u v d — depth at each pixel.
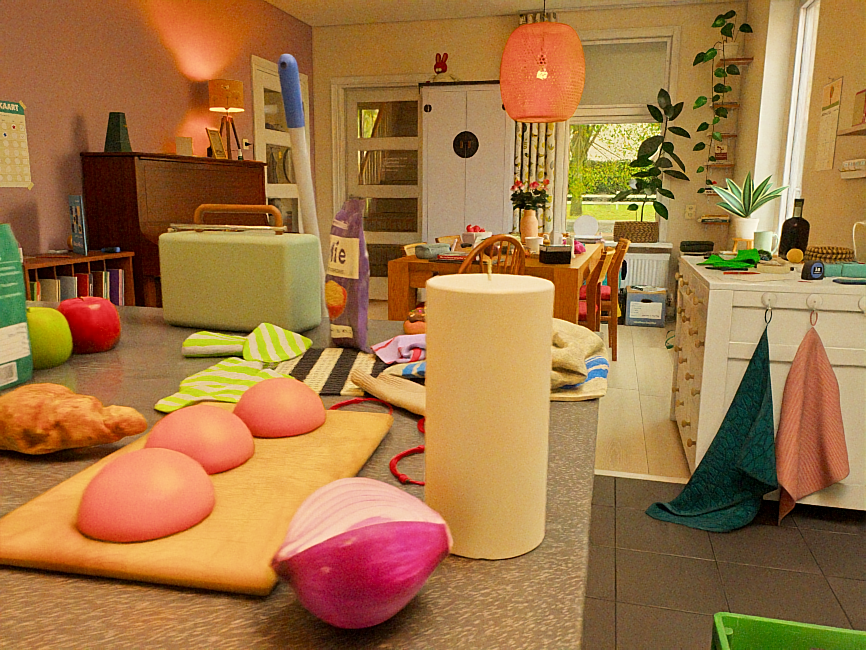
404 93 6.703
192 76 4.885
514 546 0.383
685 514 2.392
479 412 0.366
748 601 1.902
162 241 1.007
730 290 2.284
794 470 2.188
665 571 2.051
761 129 5.001
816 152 3.528
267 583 0.340
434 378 0.380
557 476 0.495
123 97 4.216
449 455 0.378
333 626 0.323
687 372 2.733
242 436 0.475
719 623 0.960
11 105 3.440
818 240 3.411
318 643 0.311
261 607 0.337
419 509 0.337
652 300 5.755
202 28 4.970
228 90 4.829
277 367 0.787
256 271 0.958
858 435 2.272
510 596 0.348
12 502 0.449
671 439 3.153
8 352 0.703
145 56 4.391
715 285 2.290
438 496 0.389
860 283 2.253
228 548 0.362
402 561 0.298
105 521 0.365
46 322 0.775
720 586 1.974
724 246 6.112
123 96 4.216
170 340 0.937
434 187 6.249
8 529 0.380
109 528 0.365
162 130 4.594
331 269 0.894
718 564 2.091
